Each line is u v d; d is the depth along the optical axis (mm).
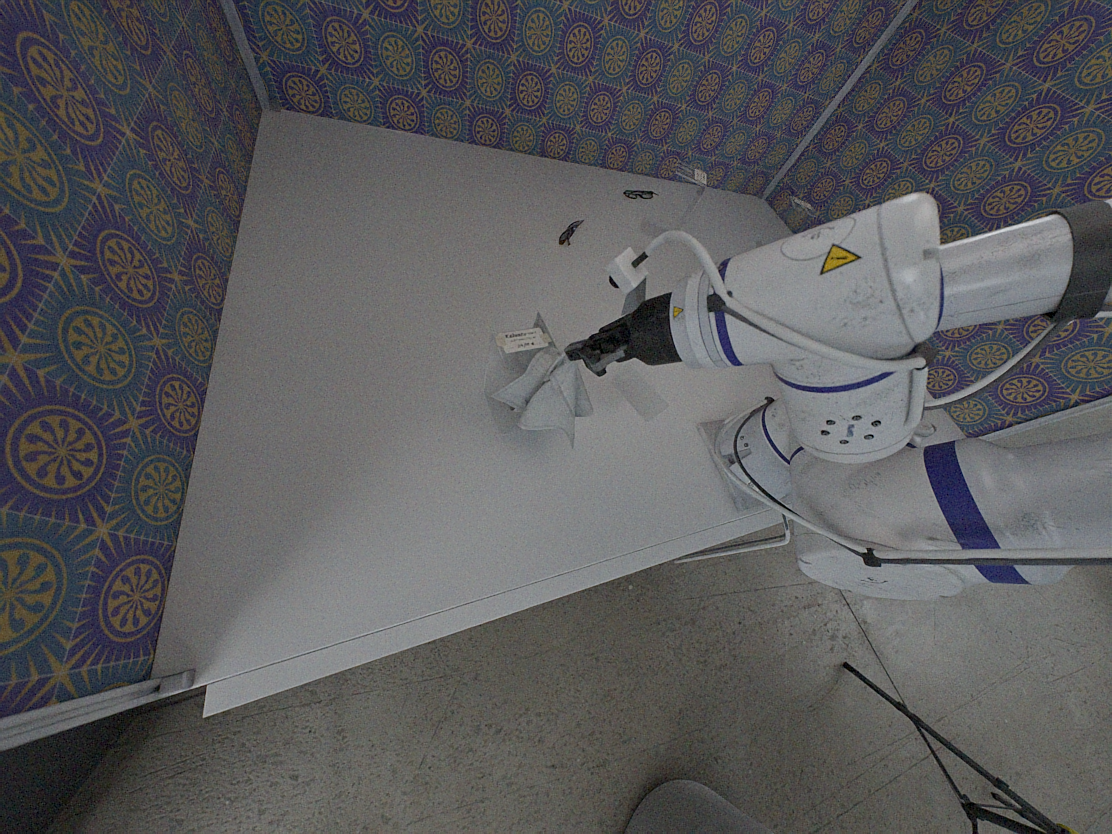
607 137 1155
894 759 1290
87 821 751
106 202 379
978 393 346
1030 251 282
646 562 573
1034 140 874
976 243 305
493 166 1039
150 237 437
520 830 928
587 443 651
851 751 1261
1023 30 870
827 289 225
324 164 828
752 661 1319
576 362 474
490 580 492
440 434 578
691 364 329
